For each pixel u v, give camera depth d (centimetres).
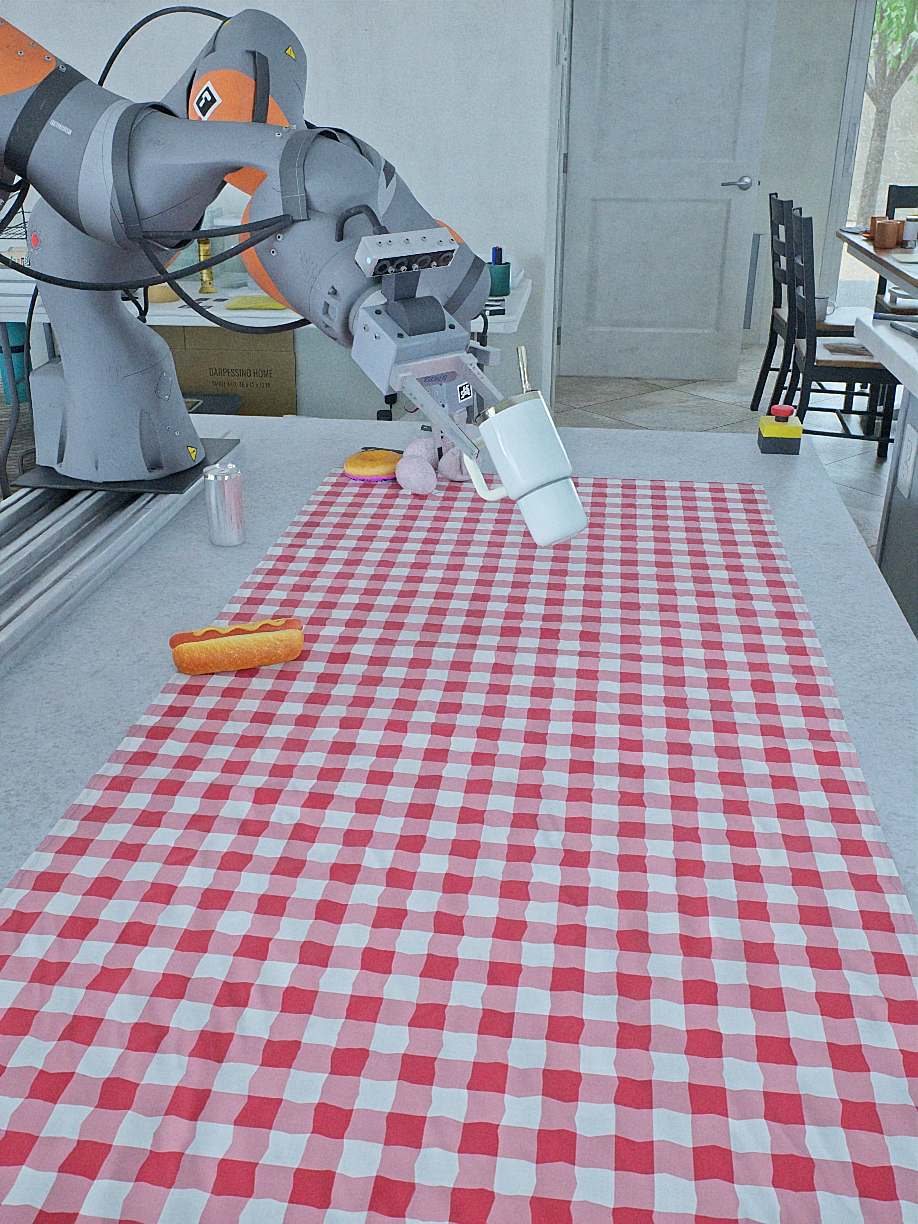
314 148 102.4
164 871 95.2
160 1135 71.1
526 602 145.1
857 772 108.7
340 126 374.3
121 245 110.2
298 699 122.1
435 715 118.9
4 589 145.5
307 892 92.7
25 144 104.3
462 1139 70.8
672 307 547.4
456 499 181.8
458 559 157.8
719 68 501.8
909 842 98.7
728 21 493.8
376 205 106.2
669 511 176.3
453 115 368.4
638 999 81.6
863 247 439.2
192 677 126.8
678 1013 80.4
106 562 153.5
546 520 90.5
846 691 123.5
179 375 413.5
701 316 547.4
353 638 135.7
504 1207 66.4
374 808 103.5
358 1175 68.4
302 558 159.0
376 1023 79.6
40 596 139.3
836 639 135.2
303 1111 72.7
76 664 129.9
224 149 102.4
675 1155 69.7
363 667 128.8
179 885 93.5
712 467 197.1
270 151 101.6
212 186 107.2
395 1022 79.7
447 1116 72.4
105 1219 65.8
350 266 100.8
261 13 138.5
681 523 171.4
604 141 520.4
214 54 135.6
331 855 97.1
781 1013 80.3
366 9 358.7
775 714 118.9
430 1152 69.9
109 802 104.5
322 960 85.4
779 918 89.6
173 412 179.5
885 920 89.3
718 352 553.2
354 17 360.1
